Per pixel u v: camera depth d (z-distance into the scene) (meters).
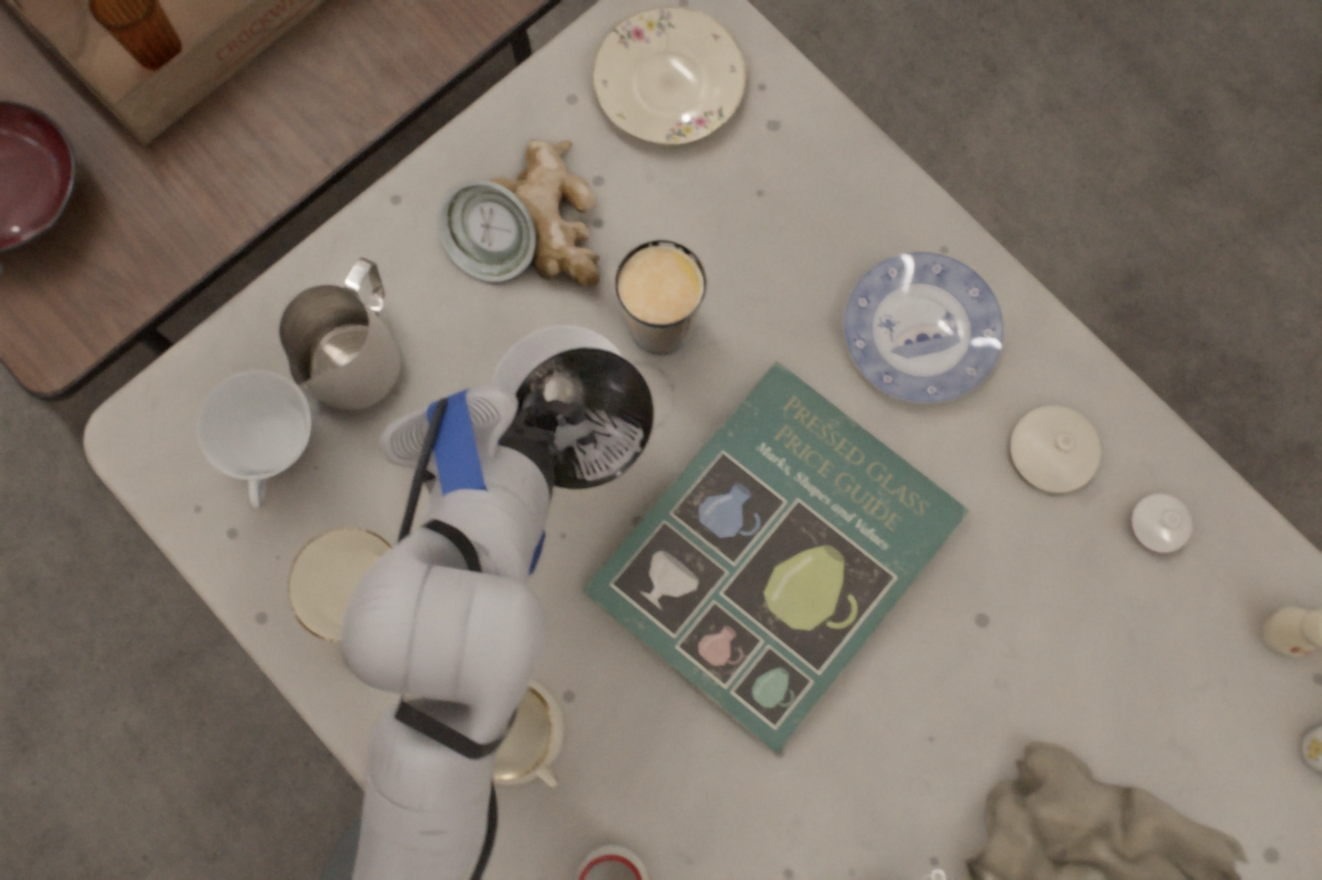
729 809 1.070
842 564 1.085
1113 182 1.979
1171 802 1.070
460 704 0.701
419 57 1.216
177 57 1.139
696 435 1.137
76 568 1.857
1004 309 1.161
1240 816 1.067
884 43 2.030
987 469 1.130
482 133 1.199
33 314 1.163
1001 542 1.116
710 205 1.183
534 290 1.166
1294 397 1.905
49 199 1.169
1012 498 1.124
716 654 1.070
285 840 1.776
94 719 1.812
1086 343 1.154
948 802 1.070
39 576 1.855
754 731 1.057
